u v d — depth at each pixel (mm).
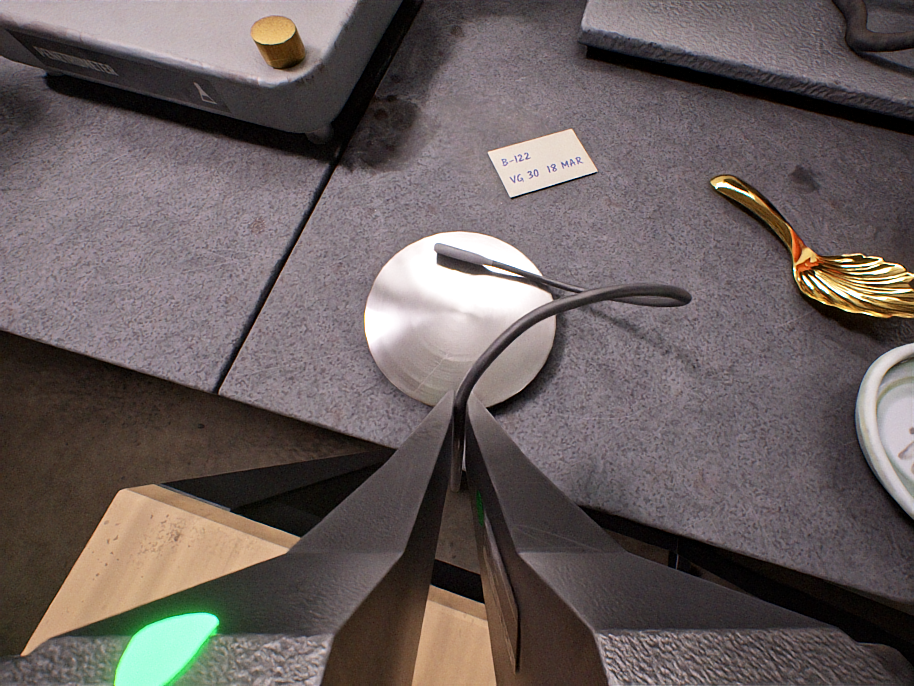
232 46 167
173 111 212
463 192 201
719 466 158
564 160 210
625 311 181
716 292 187
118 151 200
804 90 222
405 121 216
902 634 870
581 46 245
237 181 197
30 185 191
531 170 206
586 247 192
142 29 168
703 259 193
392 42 239
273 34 155
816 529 151
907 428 158
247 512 150
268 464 937
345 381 163
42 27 167
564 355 172
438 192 200
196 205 191
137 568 121
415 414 160
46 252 178
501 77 232
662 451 159
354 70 194
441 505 80
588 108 226
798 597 512
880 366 152
